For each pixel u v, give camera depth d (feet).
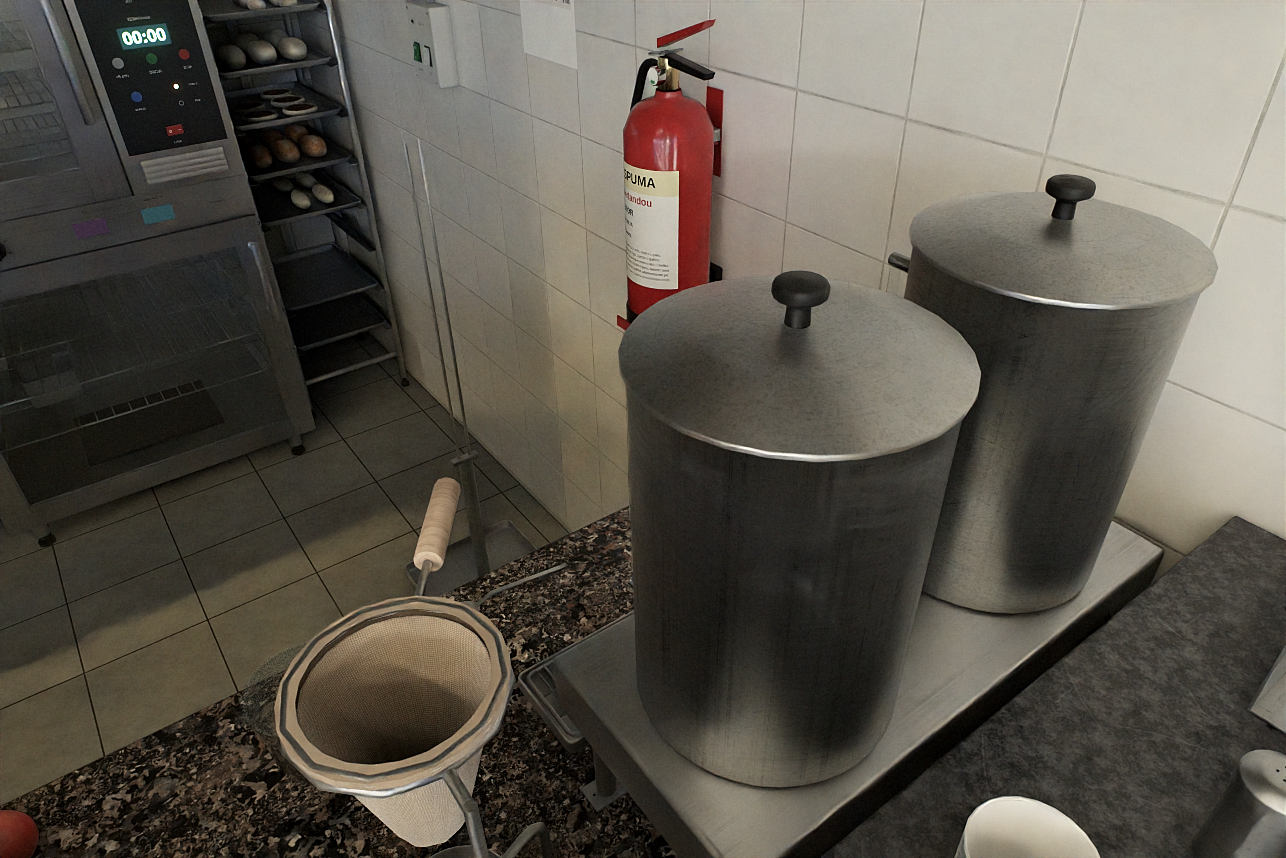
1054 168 3.215
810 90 4.037
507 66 6.263
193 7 6.920
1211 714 2.325
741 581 1.867
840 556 1.797
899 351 1.817
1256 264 2.783
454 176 7.725
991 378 2.330
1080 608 2.777
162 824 2.923
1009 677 2.574
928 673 2.575
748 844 2.152
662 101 4.344
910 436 1.657
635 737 2.411
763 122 4.359
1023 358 2.255
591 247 6.196
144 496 9.104
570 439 7.688
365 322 10.414
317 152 9.231
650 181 4.434
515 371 8.173
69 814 2.959
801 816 2.211
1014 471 2.442
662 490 1.883
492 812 2.938
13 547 8.482
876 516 1.758
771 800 2.248
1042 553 2.600
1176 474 3.248
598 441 7.233
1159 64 2.808
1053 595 2.725
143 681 7.106
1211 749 2.238
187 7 6.885
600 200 5.875
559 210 6.386
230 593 7.916
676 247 4.622
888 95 3.696
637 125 4.351
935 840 2.051
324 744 1.660
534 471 8.691
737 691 2.073
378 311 10.561
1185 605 2.648
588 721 2.570
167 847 2.856
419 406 10.453
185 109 7.200
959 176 3.554
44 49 6.488
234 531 8.621
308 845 2.853
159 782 3.053
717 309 1.982
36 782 6.361
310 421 9.273
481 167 7.210
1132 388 2.290
